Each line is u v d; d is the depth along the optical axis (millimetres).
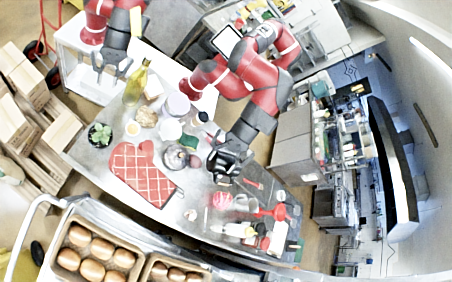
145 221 1339
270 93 406
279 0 1921
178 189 753
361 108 5216
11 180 478
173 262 530
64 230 321
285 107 3455
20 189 588
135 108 697
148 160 647
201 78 942
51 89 922
